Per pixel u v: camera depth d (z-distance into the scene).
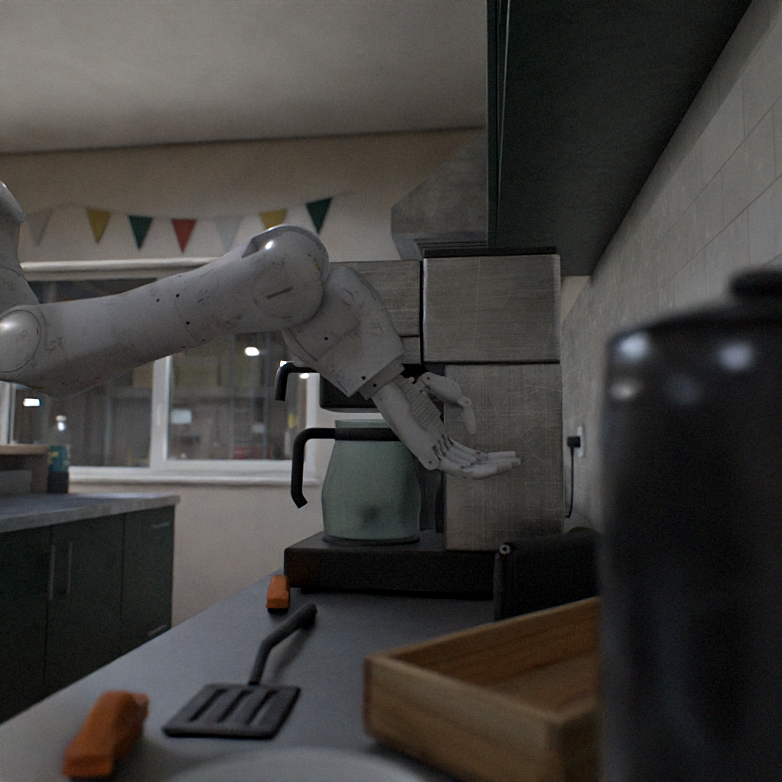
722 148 0.837
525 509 0.884
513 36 0.809
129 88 3.693
